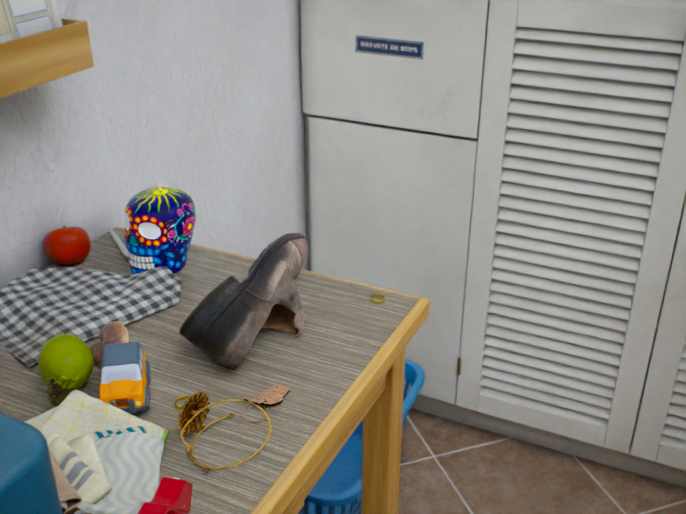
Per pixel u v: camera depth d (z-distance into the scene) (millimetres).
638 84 1487
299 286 1124
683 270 1587
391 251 1873
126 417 841
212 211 1578
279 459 814
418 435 2021
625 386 1754
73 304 1054
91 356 912
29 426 535
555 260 1706
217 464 807
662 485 1864
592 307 1713
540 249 1705
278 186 1800
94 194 1262
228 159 1591
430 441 2001
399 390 1140
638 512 1790
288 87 1747
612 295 1686
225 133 1561
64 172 1193
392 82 1687
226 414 877
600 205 1609
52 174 1172
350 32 1680
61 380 879
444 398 1992
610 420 1808
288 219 1878
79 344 903
